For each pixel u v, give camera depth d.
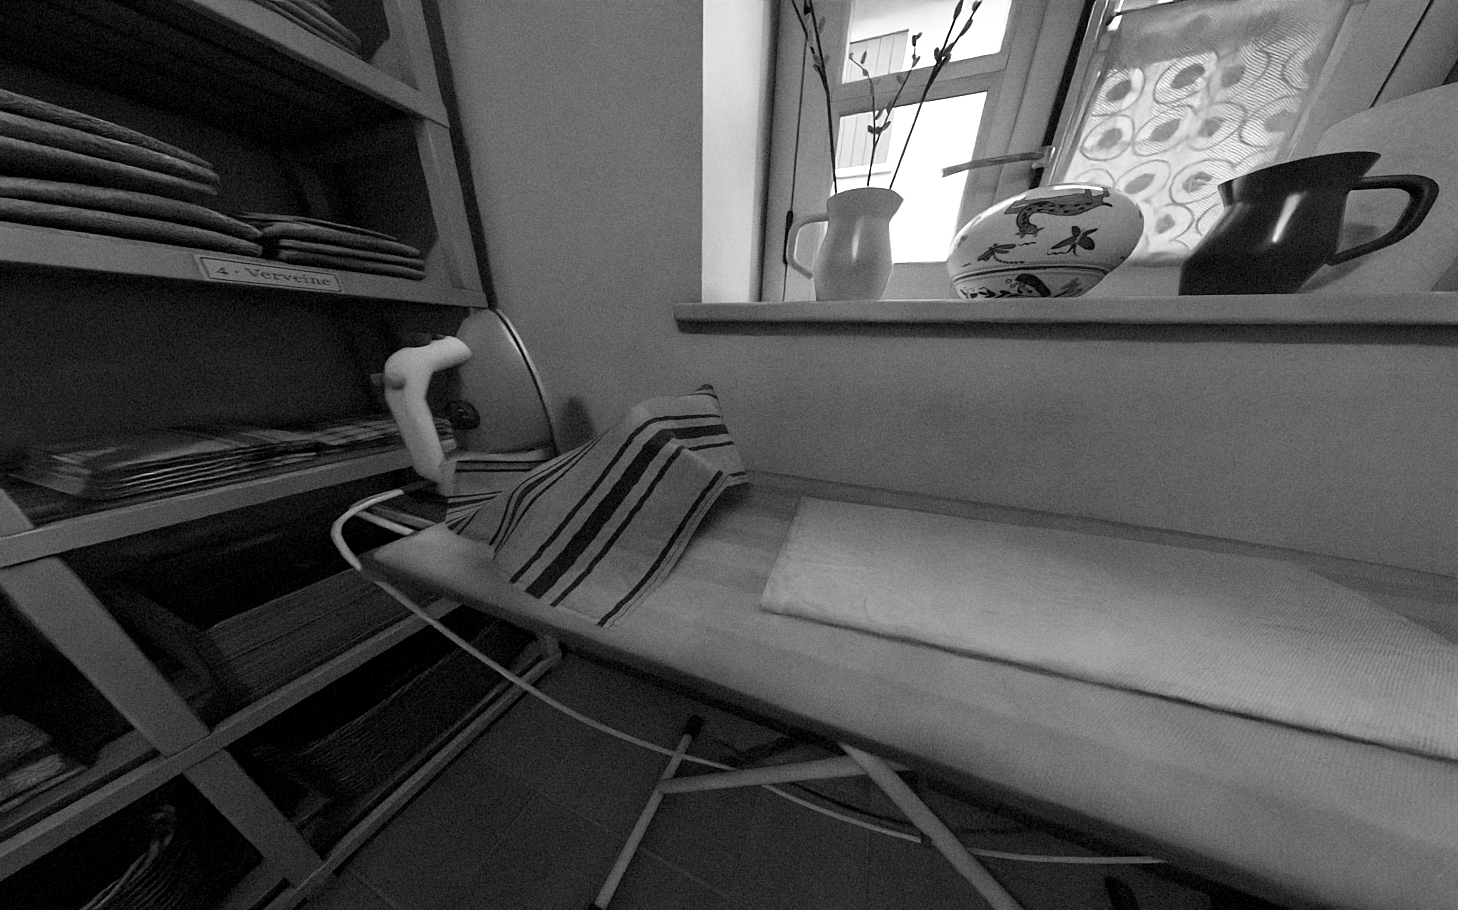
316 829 0.628
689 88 0.466
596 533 0.288
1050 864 0.649
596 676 0.989
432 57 0.524
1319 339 0.359
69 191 0.335
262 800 0.506
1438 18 0.418
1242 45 0.457
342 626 0.582
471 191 0.630
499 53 0.531
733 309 0.516
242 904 0.544
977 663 0.216
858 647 0.226
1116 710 0.190
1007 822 0.705
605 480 0.299
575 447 0.765
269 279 0.423
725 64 0.497
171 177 0.381
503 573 0.274
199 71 0.465
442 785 0.741
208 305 0.621
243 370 0.668
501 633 0.876
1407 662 0.219
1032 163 0.550
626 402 0.678
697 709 0.907
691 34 0.445
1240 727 0.182
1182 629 0.242
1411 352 0.343
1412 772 0.164
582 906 0.587
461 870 0.624
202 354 0.625
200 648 0.455
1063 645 0.227
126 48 0.430
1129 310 0.376
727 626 0.240
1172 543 0.359
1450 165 0.336
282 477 0.464
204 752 0.446
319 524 0.757
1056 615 0.252
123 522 0.368
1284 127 0.462
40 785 0.388
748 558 0.316
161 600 0.598
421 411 0.396
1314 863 0.137
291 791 0.679
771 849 0.659
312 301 0.731
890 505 0.429
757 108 0.608
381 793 0.681
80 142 0.334
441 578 0.289
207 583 0.638
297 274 0.441
